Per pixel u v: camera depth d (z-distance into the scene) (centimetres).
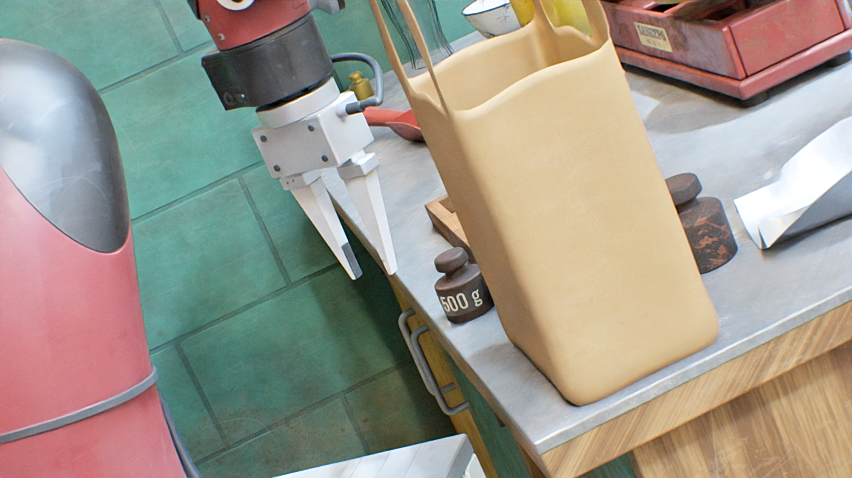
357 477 105.8
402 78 104.6
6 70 84.0
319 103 124.1
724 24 139.6
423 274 135.1
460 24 238.9
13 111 82.1
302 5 122.9
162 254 236.4
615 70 93.0
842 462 103.4
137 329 84.2
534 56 108.8
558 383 97.9
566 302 95.2
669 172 133.8
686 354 97.9
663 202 95.3
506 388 105.1
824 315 98.3
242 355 242.9
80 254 80.9
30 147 81.3
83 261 81.0
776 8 138.9
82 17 226.0
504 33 208.0
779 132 131.8
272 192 238.2
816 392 101.7
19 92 82.9
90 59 227.6
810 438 102.4
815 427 102.3
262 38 121.2
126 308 83.1
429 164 169.8
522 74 109.0
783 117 135.1
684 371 96.9
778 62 140.3
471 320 119.9
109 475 81.8
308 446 248.7
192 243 237.1
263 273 240.7
